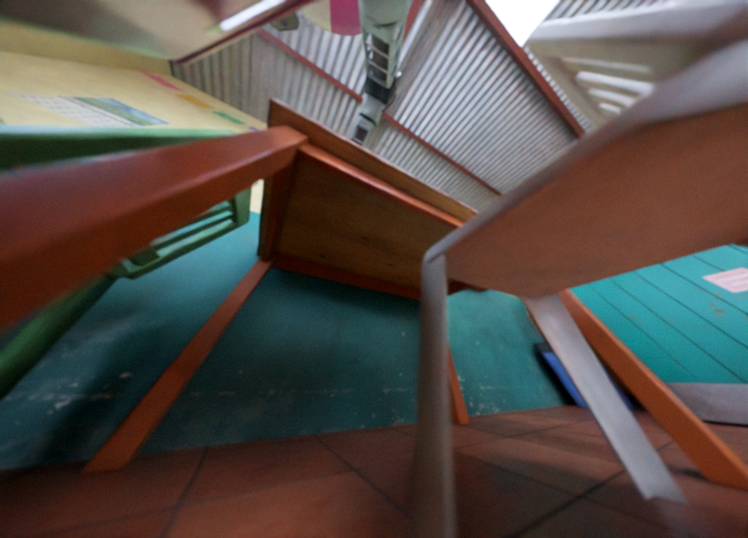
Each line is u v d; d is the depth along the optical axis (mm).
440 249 311
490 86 1719
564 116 1847
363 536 189
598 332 468
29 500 237
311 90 1734
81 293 354
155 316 529
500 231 255
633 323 957
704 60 130
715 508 237
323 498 247
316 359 653
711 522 214
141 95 1222
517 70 1639
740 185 191
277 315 691
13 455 322
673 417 344
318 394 588
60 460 337
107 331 467
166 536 187
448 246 298
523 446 445
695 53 133
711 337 774
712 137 154
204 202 183
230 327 596
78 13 140
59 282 103
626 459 281
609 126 164
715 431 597
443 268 289
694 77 131
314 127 388
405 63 1597
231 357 547
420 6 1252
